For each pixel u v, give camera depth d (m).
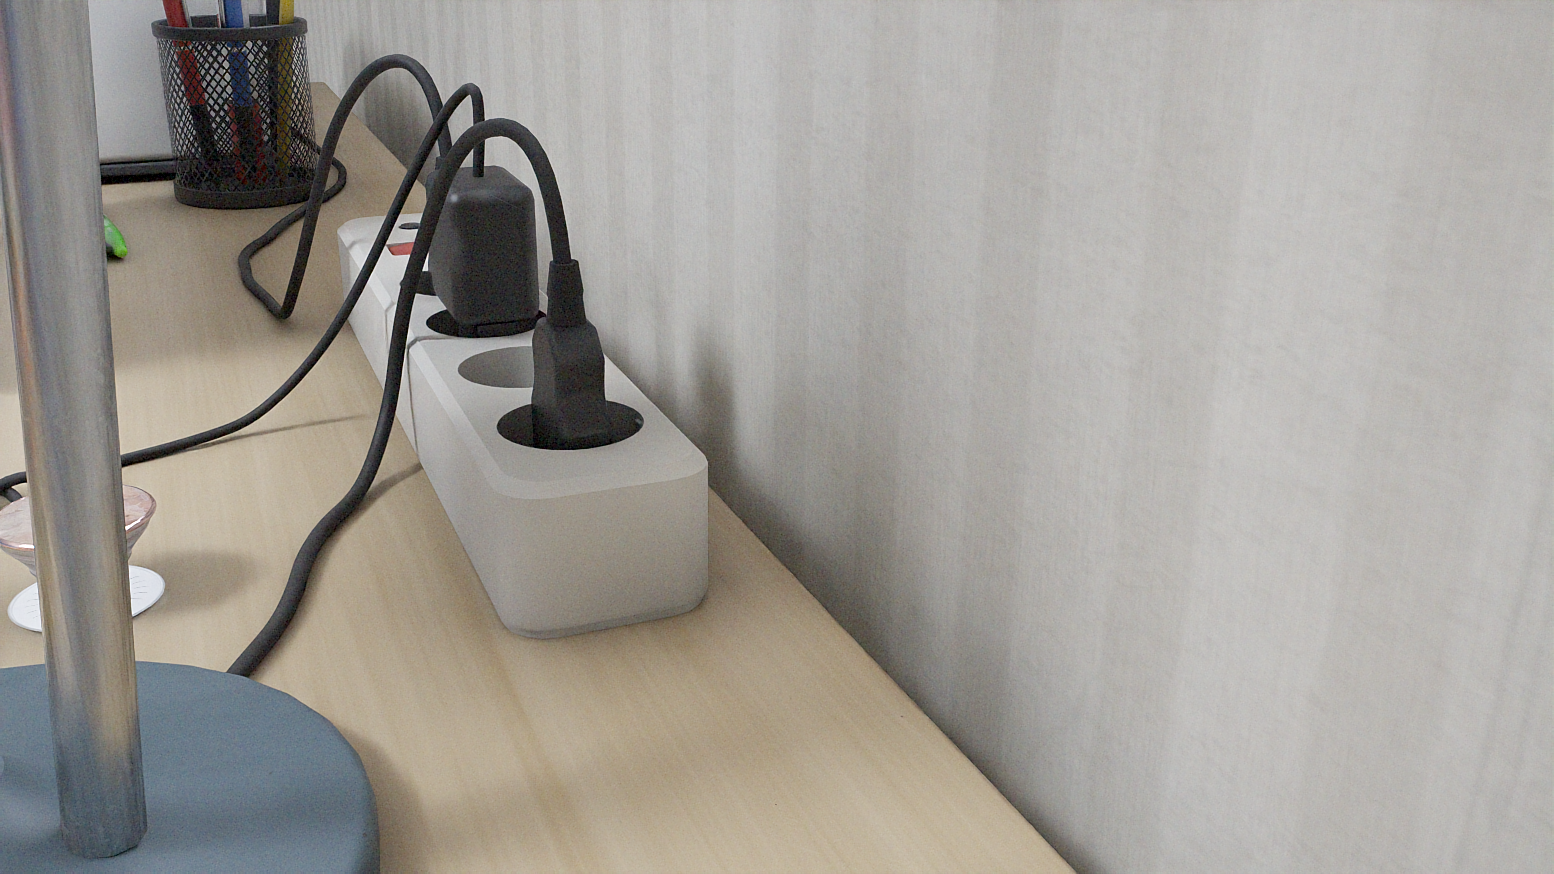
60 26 0.205
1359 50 0.232
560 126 0.688
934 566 0.392
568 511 0.355
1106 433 0.310
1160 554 0.298
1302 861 0.270
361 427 0.502
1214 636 0.285
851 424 0.429
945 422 0.375
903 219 0.382
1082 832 0.340
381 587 0.392
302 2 1.651
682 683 0.348
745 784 0.310
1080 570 0.326
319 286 0.668
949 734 0.397
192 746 0.290
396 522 0.430
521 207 0.449
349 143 1.006
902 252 0.385
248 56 0.831
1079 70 0.301
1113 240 0.298
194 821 0.267
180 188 0.818
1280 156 0.251
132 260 0.707
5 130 0.208
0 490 0.435
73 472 0.227
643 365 0.615
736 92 0.478
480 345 0.453
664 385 0.592
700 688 0.346
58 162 0.210
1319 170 0.243
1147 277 0.290
